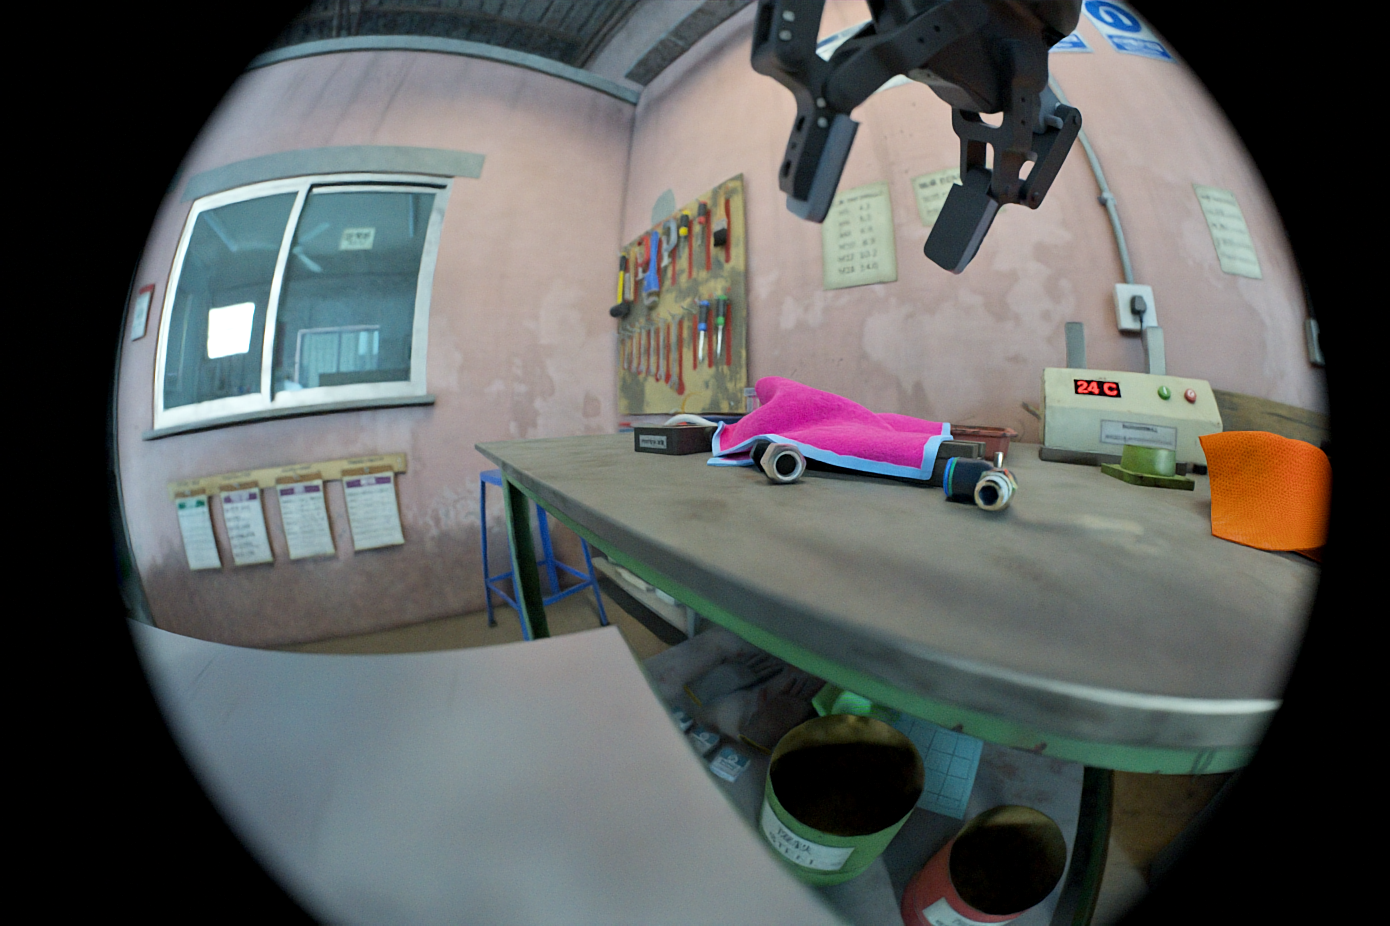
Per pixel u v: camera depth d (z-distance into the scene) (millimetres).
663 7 1198
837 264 817
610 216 1530
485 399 1268
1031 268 484
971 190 92
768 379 312
